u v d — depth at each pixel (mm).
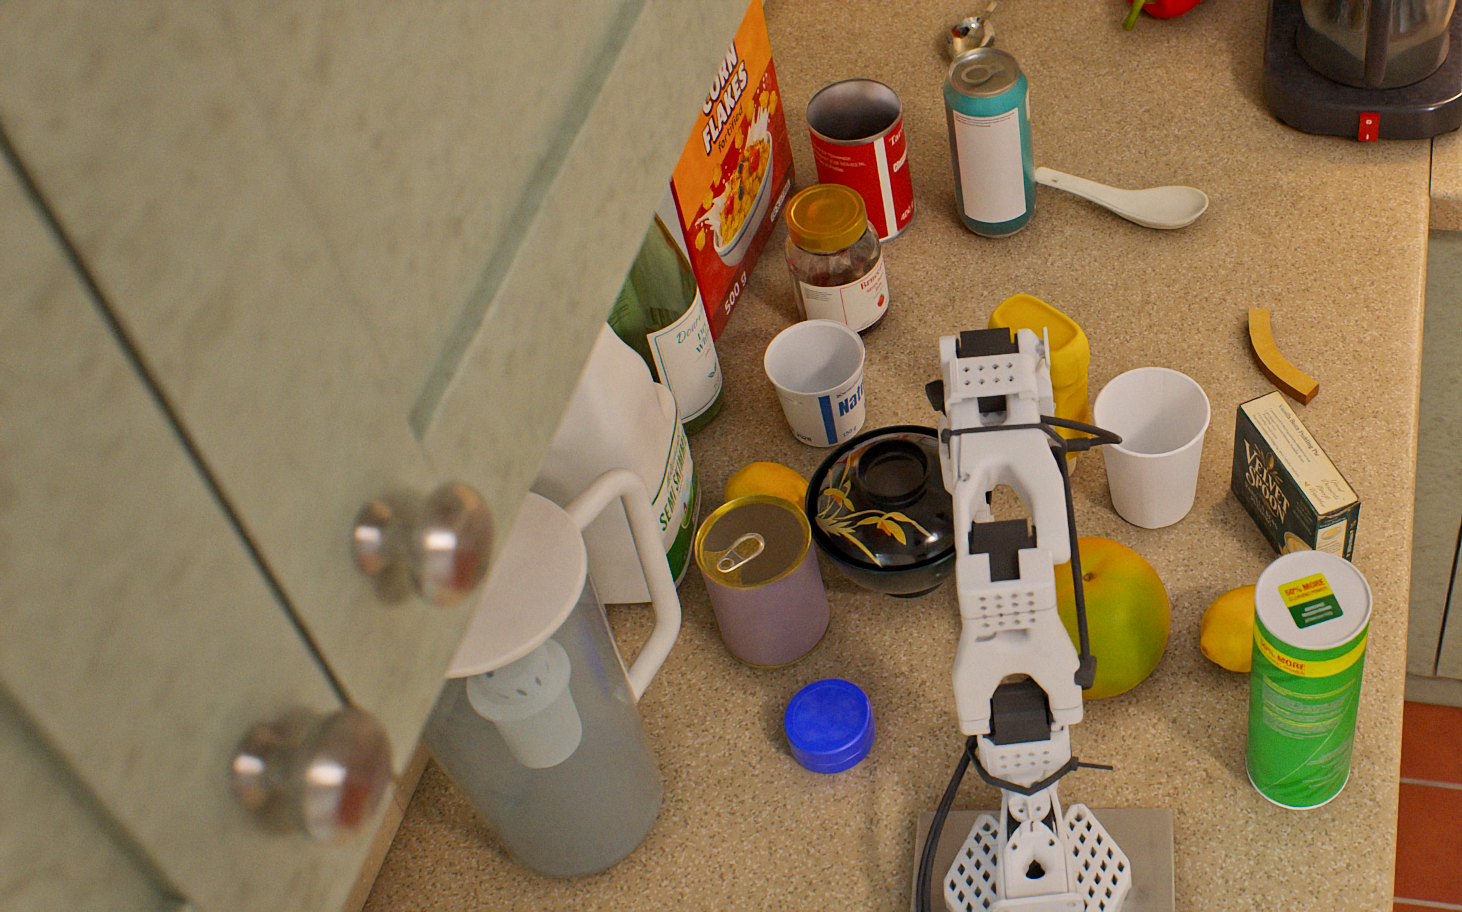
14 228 370
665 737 1198
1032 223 1509
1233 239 1491
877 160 1436
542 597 970
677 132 727
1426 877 2106
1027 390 1029
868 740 1180
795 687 1221
